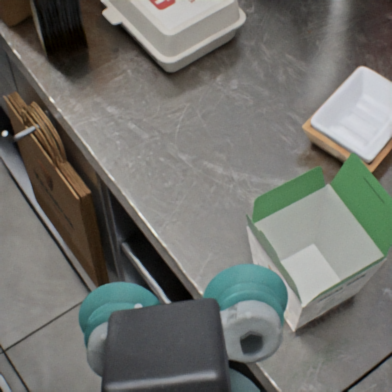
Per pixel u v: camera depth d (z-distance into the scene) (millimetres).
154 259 1114
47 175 1145
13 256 1806
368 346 790
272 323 269
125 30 1017
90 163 935
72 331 1711
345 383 767
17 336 1696
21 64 985
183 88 967
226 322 268
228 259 838
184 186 887
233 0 957
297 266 835
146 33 950
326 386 764
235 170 903
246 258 840
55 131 1041
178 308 213
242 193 886
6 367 1654
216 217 866
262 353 274
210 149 917
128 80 970
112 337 204
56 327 1714
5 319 1717
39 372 1653
